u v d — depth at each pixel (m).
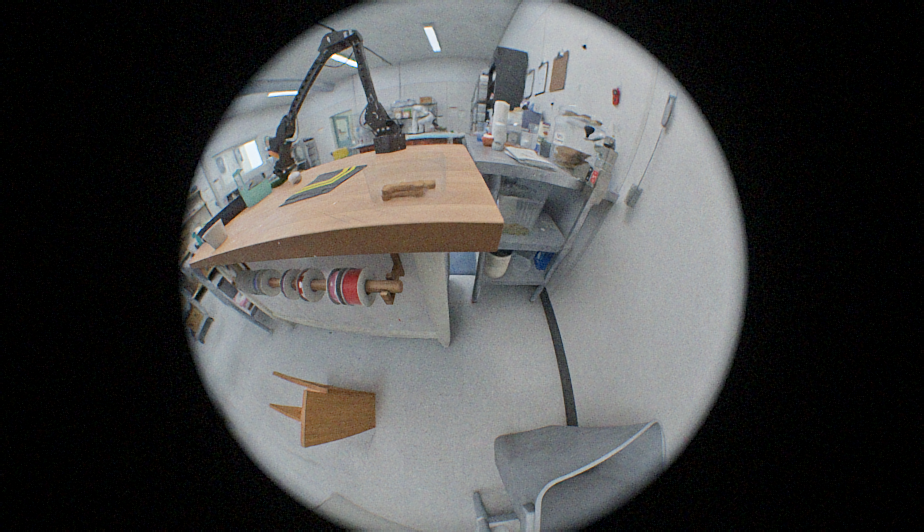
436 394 0.715
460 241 0.159
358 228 0.137
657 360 0.239
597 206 0.580
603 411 0.380
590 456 0.156
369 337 0.896
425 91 2.749
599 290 0.587
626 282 0.435
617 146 0.374
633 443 0.153
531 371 0.806
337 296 0.254
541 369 0.810
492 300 1.142
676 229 0.216
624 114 0.268
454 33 1.018
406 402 0.667
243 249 0.119
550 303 1.022
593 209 0.610
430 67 2.197
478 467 0.438
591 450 0.180
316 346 0.779
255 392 0.366
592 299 0.629
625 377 0.346
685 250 0.190
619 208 0.451
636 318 0.369
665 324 0.244
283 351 0.675
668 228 0.245
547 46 0.422
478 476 0.399
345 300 0.261
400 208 0.156
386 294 0.273
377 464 0.389
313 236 0.134
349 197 0.186
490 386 0.755
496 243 0.163
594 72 0.271
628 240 0.424
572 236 0.557
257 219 0.180
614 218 0.486
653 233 0.307
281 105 1.419
